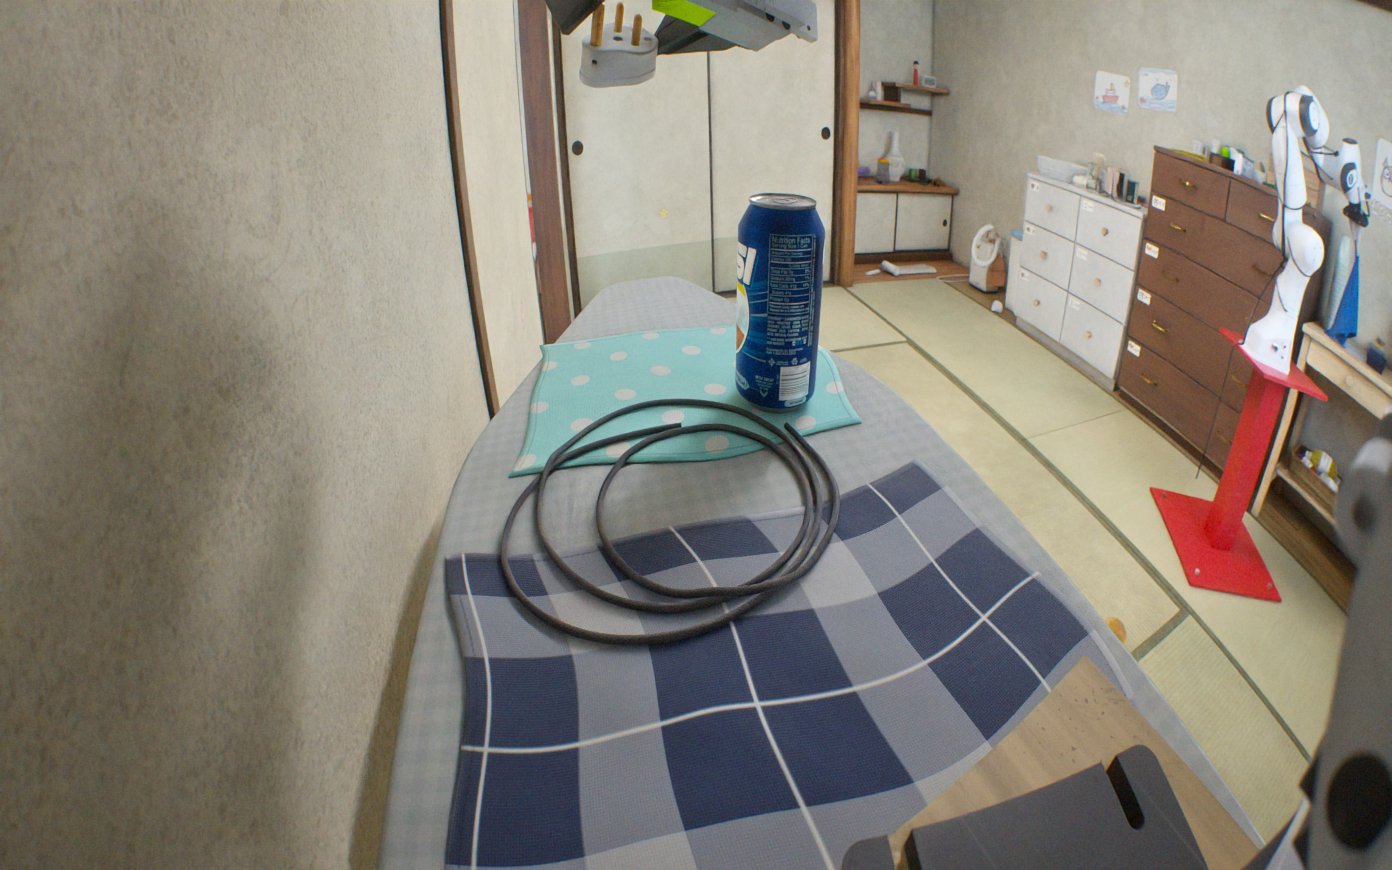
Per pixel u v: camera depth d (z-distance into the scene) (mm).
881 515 290
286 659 158
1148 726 146
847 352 2583
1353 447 1030
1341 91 806
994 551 260
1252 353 1033
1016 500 1624
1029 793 132
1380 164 695
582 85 2602
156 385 98
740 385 383
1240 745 763
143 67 76
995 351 2594
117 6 57
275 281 175
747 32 253
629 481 327
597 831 161
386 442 297
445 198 469
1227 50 1368
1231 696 873
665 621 239
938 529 278
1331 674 755
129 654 74
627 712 200
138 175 83
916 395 2220
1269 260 1202
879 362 2488
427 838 152
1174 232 1677
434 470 389
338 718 189
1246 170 1273
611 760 184
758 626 235
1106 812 119
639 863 152
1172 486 1596
